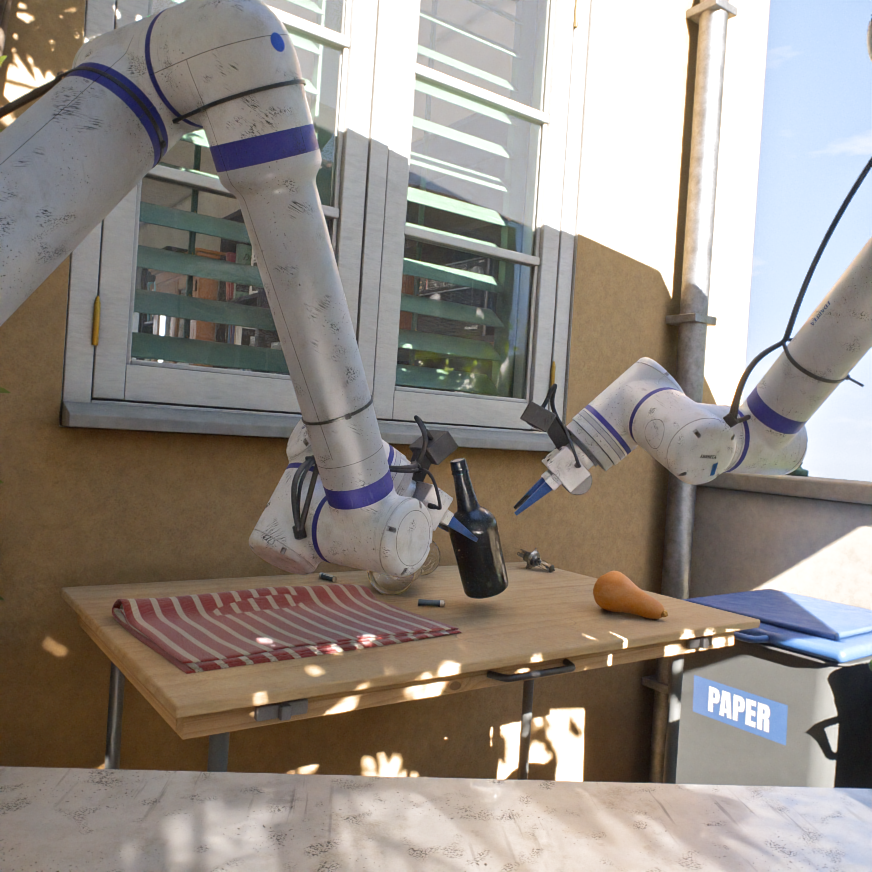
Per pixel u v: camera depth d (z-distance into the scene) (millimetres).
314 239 861
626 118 1970
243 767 1459
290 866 560
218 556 1414
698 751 1623
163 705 865
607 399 1227
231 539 1427
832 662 1403
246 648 949
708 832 650
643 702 2104
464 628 1147
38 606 1249
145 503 1337
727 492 2099
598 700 2003
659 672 2059
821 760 1428
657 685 2051
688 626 1254
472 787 704
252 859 566
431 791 691
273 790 674
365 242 1569
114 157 797
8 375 1211
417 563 1009
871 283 982
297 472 1043
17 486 1224
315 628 1071
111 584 1311
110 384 1308
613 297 1971
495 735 1809
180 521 1372
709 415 1103
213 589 1298
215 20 763
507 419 1806
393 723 1646
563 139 1868
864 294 991
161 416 1308
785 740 1474
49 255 759
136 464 1326
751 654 1529
